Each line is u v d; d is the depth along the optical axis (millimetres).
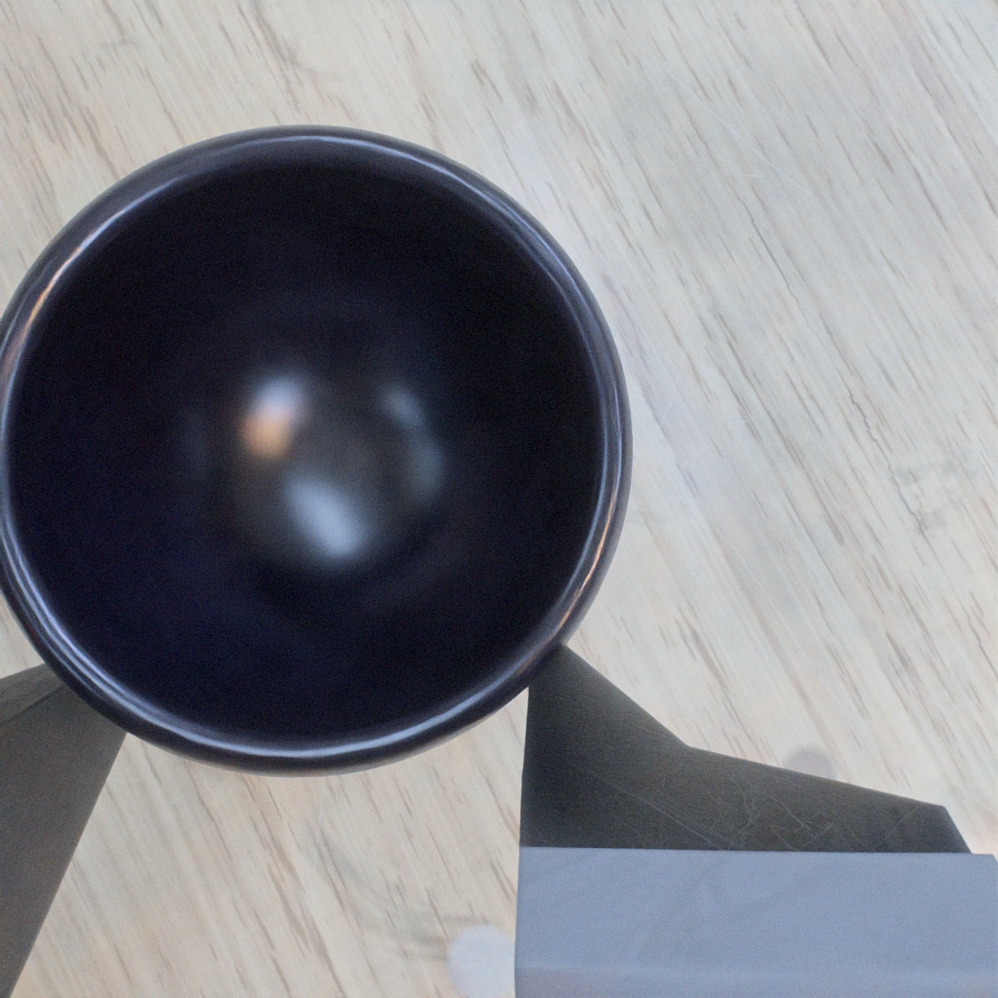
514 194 198
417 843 182
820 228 196
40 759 106
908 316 194
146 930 181
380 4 204
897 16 202
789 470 190
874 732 183
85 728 117
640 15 203
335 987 179
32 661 188
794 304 194
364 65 202
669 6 203
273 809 183
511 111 201
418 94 201
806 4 203
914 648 185
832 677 185
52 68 204
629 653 186
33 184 200
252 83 202
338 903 181
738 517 189
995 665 184
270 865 182
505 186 198
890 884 66
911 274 195
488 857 181
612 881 67
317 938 180
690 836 75
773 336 193
